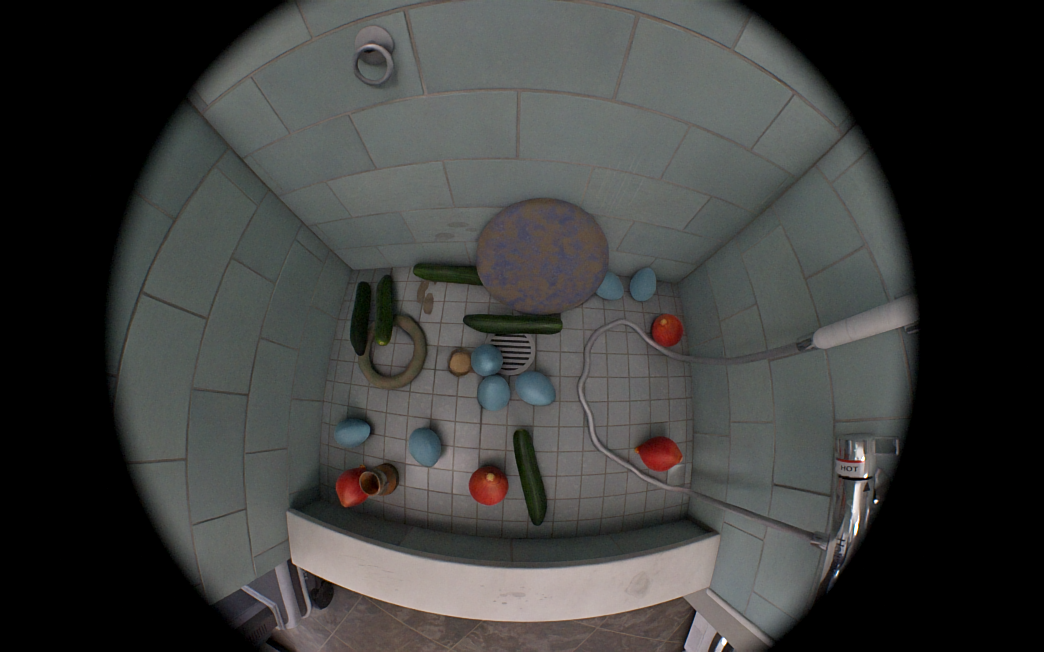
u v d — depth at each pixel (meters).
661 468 0.353
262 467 0.252
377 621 0.471
